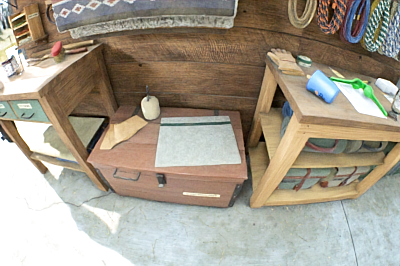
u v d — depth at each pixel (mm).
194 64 987
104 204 1026
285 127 860
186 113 1070
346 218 894
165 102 1193
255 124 1142
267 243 860
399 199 878
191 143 877
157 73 1044
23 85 550
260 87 1049
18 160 1200
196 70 1013
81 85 793
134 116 1012
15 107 605
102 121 1197
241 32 833
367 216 861
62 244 763
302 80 664
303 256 765
